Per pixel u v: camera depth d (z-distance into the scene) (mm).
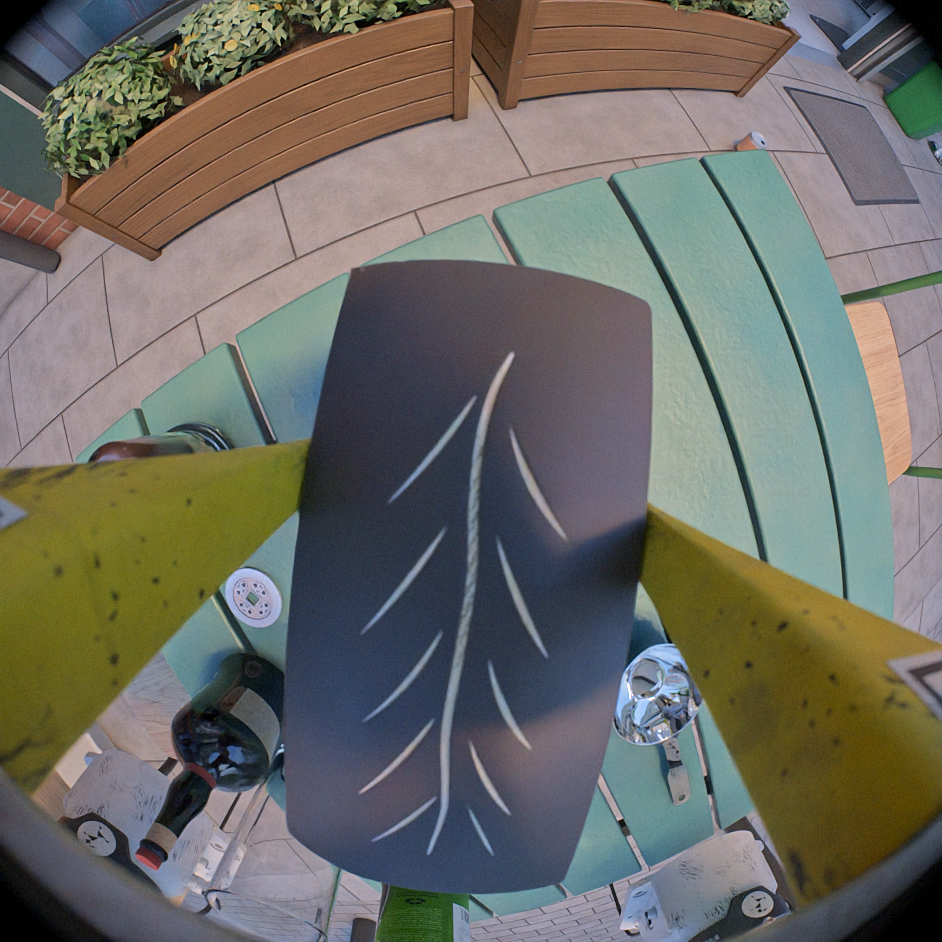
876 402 519
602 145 898
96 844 144
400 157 891
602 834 276
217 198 809
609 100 882
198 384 233
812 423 247
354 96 674
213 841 259
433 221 911
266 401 236
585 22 560
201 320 914
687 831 283
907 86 596
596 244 233
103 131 405
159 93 433
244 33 399
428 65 642
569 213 230
